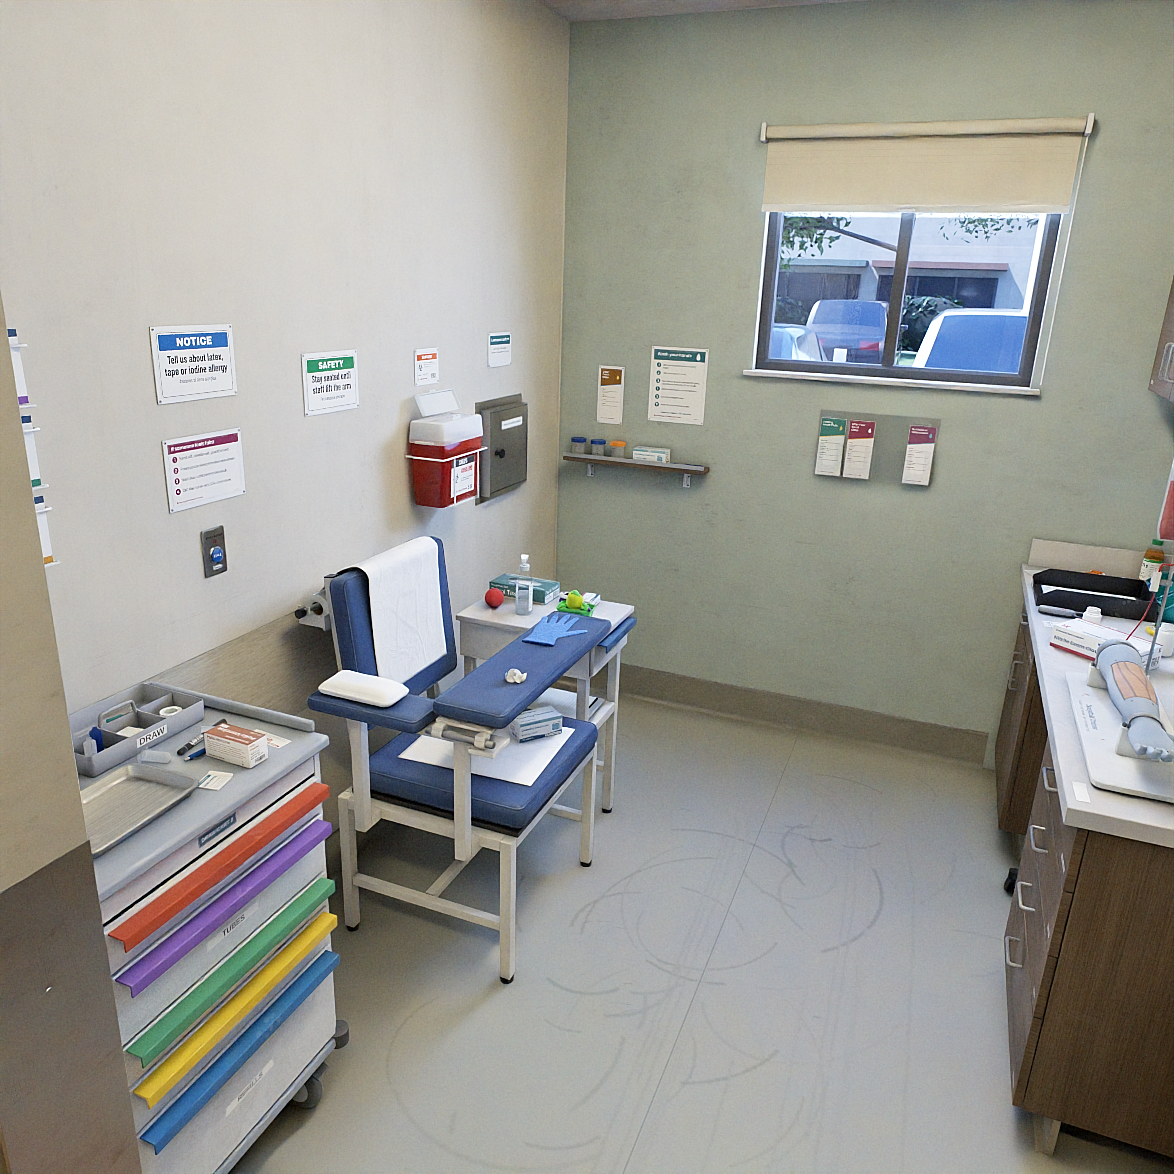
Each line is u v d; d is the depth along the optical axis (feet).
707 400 12.067
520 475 11.733
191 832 4.896
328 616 7.975
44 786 2.957
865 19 10.192
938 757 12.205
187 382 6.614
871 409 11.319
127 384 6.152
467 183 9.767
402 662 8.482
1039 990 6.283
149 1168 5.009
